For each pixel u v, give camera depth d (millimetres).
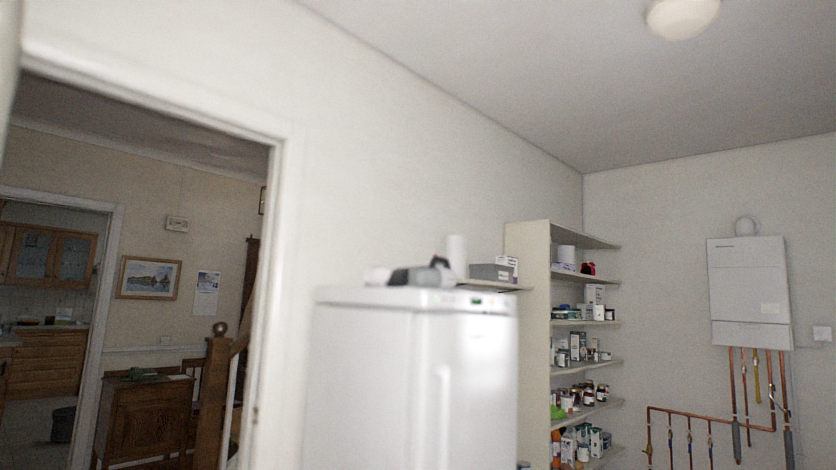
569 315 2951
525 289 2609
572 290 3523
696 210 3197
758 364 2760
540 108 2616
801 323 2710
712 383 2977
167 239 3815
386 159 2086
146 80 1330
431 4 1750
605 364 3113
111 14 1292
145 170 3729
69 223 6076
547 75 2241
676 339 3163
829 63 2017
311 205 1756
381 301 1427
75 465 3230
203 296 3995
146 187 3725
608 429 3391
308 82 1789
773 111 2510
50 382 5366
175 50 1417
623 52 2010
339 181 1869
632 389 3315
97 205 3445
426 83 2351
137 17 1342
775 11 1694
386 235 2049
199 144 3557
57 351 5437
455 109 2528
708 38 1879
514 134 3015
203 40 1486
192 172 4010
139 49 1340
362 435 1395
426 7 1769
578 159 3473
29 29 1135
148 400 3278
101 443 3154
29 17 1153
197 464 2226
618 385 3388
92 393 3332
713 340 2765
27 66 1188
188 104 1425
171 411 3387
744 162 3038
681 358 3124
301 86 1763
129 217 3616
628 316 3412
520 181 3028
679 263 3222
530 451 2475
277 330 1586
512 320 1635
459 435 1356
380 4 1765
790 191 2841
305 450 1593
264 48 1653
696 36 1869
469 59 2130
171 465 3527
